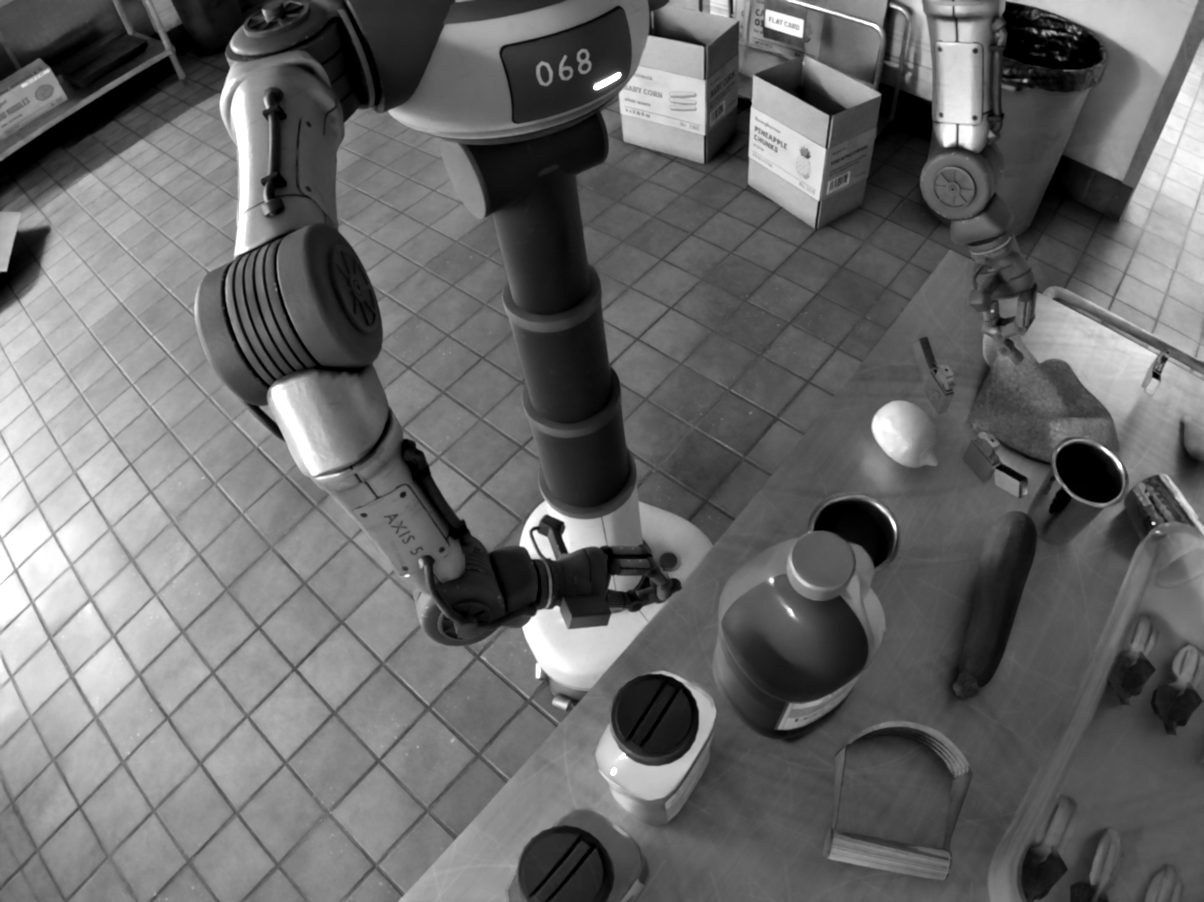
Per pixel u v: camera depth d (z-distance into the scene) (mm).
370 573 1757
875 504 649
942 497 759
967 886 540
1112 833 535
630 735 449
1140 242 2308
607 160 2687
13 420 2157
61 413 2154
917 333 894
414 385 2097
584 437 982
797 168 2288
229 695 1585
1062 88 1802
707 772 617
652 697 461
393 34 473
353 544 1807
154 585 1763
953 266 963
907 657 663
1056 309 908
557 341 843
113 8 3488
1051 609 676
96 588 1764
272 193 379
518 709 1548
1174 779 566
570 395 923
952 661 656
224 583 1759
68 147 3316
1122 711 609
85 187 3019
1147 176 2541
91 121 3466
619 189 2573
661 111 2551
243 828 1406
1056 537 702
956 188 545
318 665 1624
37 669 1628
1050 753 596
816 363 2052
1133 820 551
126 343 2321
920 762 606
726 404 1987
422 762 1488
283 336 357
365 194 2685
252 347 358
